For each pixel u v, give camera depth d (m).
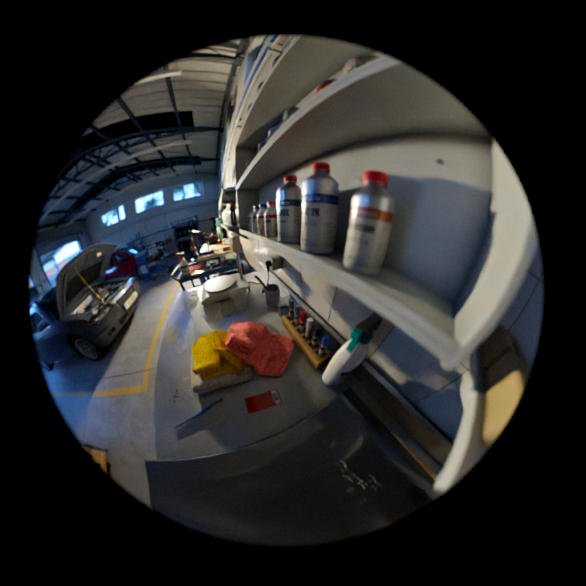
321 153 0.231
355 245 0.171
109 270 2.187
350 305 0.349
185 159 2.542
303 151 0.229
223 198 1.170
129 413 0.390
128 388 0.598
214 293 0.663
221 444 0.165
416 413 0.141
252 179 0.469
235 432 0.201
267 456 0.113
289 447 0.130
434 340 0.071
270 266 0.686
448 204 0.080
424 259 0.147
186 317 0.558
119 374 0.662
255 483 0.066
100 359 0.621
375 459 0.084
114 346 0.940
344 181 0.230
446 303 0.113
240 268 0.758
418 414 0.136
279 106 0.189
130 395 0.549
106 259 1.097
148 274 2.925
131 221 3.466
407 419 0.152
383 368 0.270
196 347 0.350
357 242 0.166
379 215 0.130
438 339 0.067
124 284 1.347
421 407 0.149
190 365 0.350
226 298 0.691
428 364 0.156
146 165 1.961
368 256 0.164
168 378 0.286
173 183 3.906
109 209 2.080
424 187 0.101
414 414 0.141
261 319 0.572
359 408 0.202
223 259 1.347
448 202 0.078
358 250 0.170
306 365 0.385
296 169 0.346
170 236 5.198
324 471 0.085
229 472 0.076
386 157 0.126
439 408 0.104
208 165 3.722
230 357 0.332
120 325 1.036
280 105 0.183
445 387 0.109
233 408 0.257
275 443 0.136
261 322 0.556
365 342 0.218
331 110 0.076
